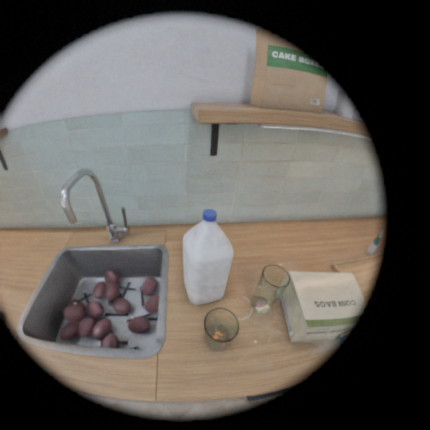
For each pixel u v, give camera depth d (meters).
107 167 0.647
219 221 0.810
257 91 0.414
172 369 0.380
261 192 0.722
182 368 0.381
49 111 0.527
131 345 0.573
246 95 0.520
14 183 0.669
